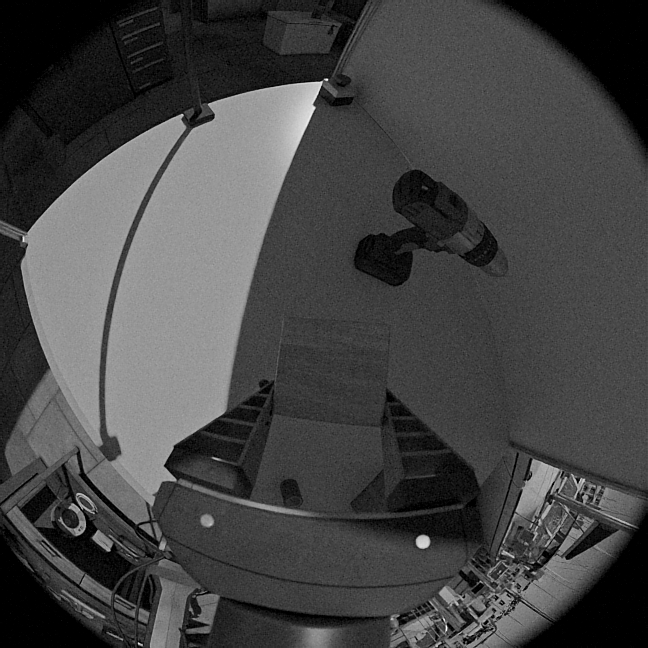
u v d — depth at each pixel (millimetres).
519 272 360
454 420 486
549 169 173
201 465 79
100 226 251
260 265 345
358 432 402
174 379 308
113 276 269
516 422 561
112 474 899
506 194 286
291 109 346
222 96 1034
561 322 302
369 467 414
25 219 560
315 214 369
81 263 243
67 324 237
